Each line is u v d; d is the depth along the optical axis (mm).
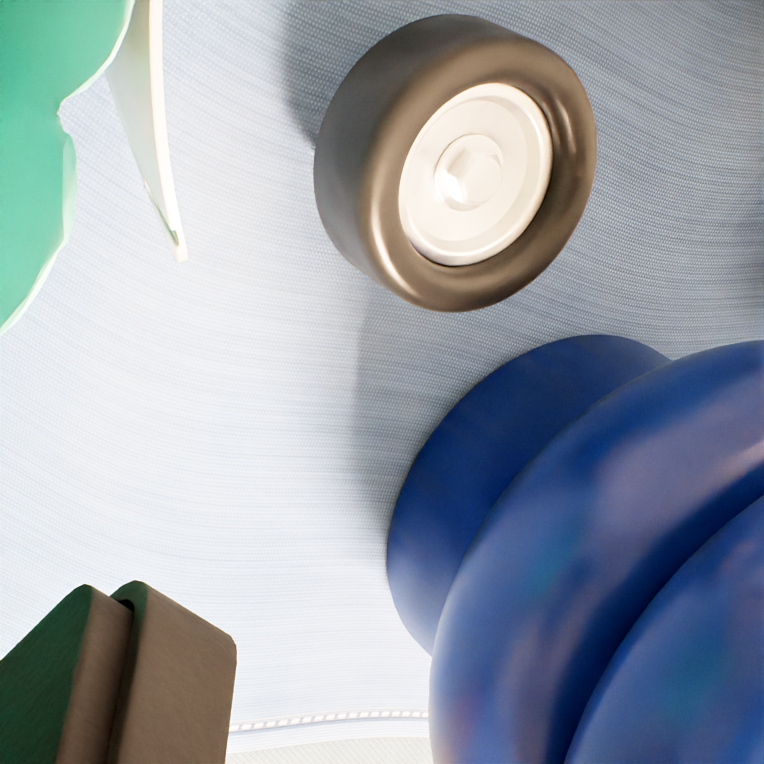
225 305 378
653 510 340
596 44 396
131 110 222
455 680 361
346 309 395
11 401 361
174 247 227
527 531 351
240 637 425
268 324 386
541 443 398
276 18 351
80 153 343
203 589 412
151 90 209
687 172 429
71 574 389
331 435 411
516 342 427
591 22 392
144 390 377
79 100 337
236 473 401
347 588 436
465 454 411
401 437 422
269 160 366
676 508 341
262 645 430
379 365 408
